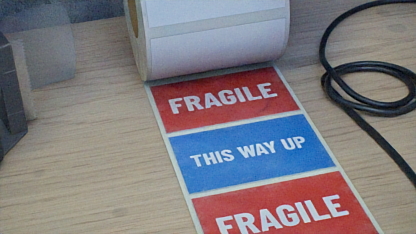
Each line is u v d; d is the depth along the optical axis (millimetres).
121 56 532
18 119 458
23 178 432
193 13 454
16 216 407
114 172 432
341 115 465
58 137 461
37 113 482
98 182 426
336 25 549
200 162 433
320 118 464
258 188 413
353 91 467
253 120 464
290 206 401
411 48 523
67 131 465
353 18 559
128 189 420
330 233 384
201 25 458
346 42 533
